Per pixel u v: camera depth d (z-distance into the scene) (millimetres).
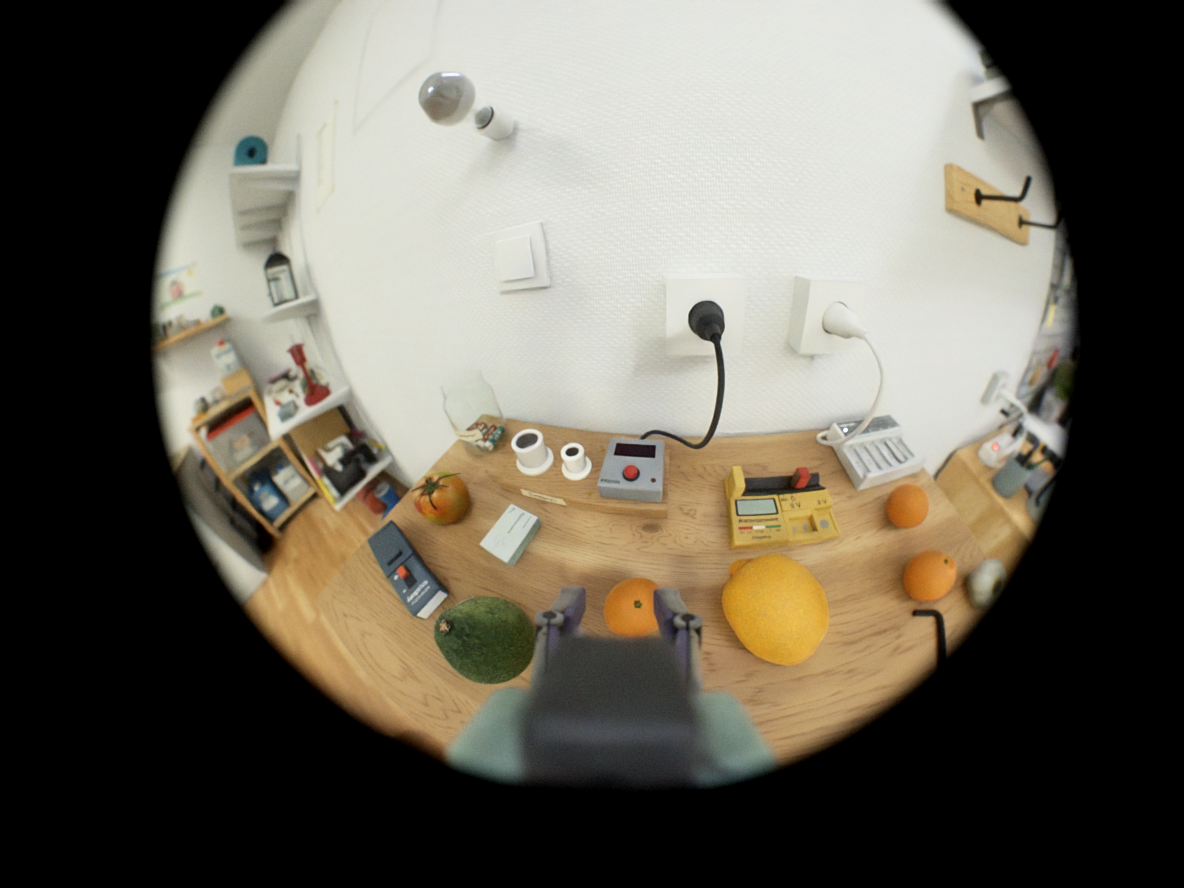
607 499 218
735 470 214
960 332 161
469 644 51
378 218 319
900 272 181
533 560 166
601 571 158
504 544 169
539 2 139
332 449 664
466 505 205
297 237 457
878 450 186
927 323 185
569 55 177
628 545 183
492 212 274
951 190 101
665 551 172
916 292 180
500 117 189
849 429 221
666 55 162
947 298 159
